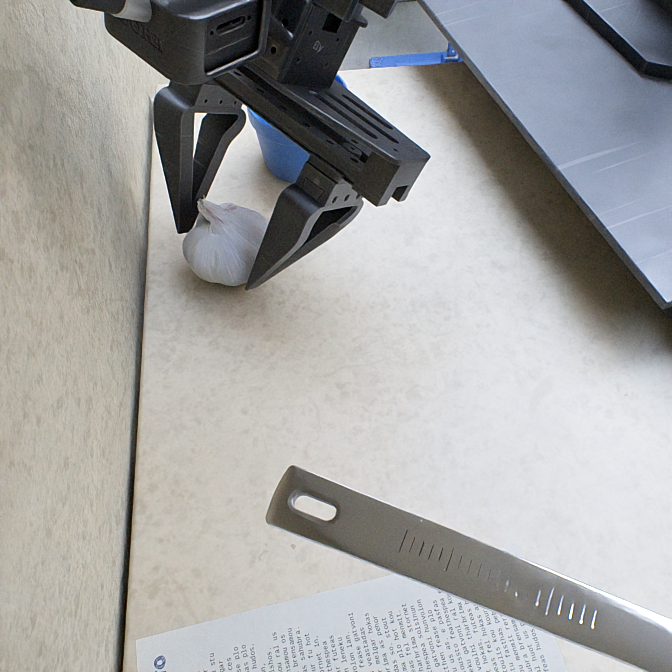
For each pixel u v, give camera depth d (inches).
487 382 14.18
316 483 6.44
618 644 5.29
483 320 14.98
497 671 11.38
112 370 13.11
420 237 16.21
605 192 14.46
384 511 6.18
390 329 14.88
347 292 15.40
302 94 11.65
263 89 12.90
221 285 15.53
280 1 10.90
